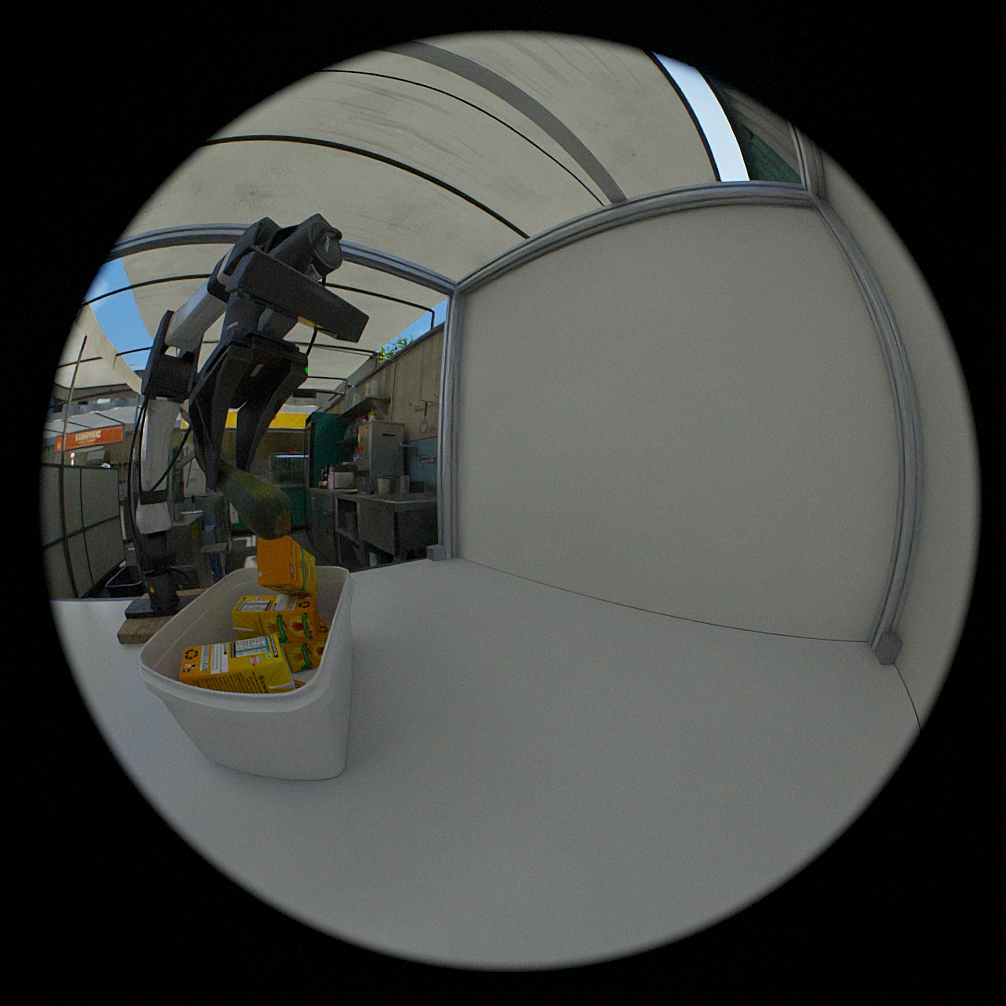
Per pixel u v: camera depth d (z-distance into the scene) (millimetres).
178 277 529
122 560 1045
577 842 90
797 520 279
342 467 3166
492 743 195
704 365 360
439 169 724
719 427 358
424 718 219
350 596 286
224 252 661
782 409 283
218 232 180
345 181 631
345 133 309
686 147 377
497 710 239
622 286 430
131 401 1411
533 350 586
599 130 433
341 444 3485
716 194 216
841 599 213
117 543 978
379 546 1672
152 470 180
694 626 375
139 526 167
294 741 107
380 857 64
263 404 174
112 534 882
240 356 118
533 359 588
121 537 1091
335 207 794
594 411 504
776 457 299
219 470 159
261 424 179
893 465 141
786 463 288
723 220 252
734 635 323
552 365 557
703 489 384
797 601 271
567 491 555
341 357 3079
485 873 66
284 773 100
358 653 312
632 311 427
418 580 602
